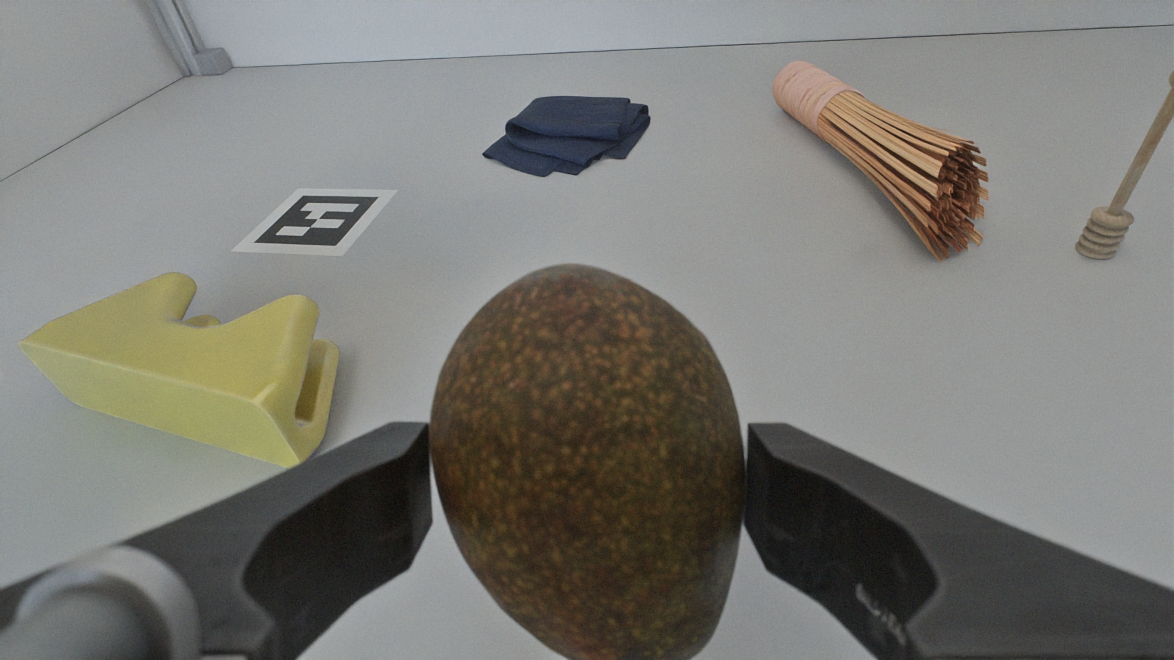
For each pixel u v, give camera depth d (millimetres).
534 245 450
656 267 415
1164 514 254
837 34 694
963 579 83
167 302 354
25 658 54
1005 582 82
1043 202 425
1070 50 610
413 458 134
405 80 748
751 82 633
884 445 292
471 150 582
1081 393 303
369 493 120
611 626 125
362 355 379
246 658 70
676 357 125
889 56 647
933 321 350
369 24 787
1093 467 273
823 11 682
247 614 76
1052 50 615
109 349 323
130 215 554
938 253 391
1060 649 69
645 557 120
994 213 421
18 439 356
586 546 117
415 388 353
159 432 348
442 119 645
